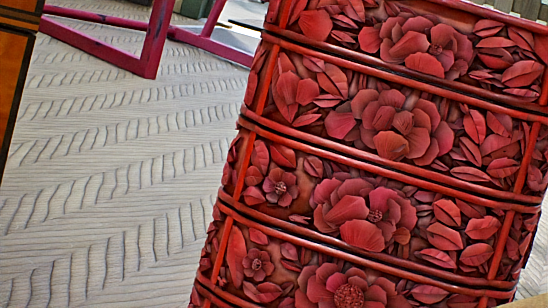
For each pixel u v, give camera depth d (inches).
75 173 38.95
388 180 22.09
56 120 46.92
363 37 21.89
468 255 22.02
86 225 33.16
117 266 30.20
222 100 65.49
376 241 22.12
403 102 21.87
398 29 21.74
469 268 22.09
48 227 31.89
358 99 22.00
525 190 22.29
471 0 232.29
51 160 39.82
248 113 23.17
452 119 21.81
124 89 59.73
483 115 21.70
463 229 22.00
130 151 44.96
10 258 28.35
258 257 22.68
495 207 21.91
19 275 27.31
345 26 21.97
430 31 21.63
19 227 31.11
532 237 23.28
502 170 21.77
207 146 50.44
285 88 22.41
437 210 21.95
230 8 151.17
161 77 67.97
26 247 29.58
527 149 22.02
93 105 52.66
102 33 82.21
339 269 22.36
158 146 47.46
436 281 22.08
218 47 86.55
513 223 22.35
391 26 21.75
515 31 21.44
